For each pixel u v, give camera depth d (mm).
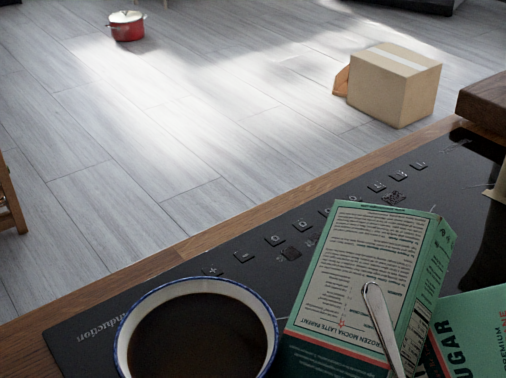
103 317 490
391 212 395
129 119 2682
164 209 2095
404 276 366
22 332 483
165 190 2196
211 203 2122
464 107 767
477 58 3239
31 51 3416
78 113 2739
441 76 3041
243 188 2200
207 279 438
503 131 729
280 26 3726
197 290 440
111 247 1922
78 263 1859
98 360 453
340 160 2359
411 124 2606
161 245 1928
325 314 385
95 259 1874
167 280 526
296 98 2844
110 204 2125
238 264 543
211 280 438
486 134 751
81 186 2226
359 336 362
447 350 367
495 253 551
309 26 3719
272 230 585
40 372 449
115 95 2899
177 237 1962
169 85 2990
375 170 675
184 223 2025
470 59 3228
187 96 2878
